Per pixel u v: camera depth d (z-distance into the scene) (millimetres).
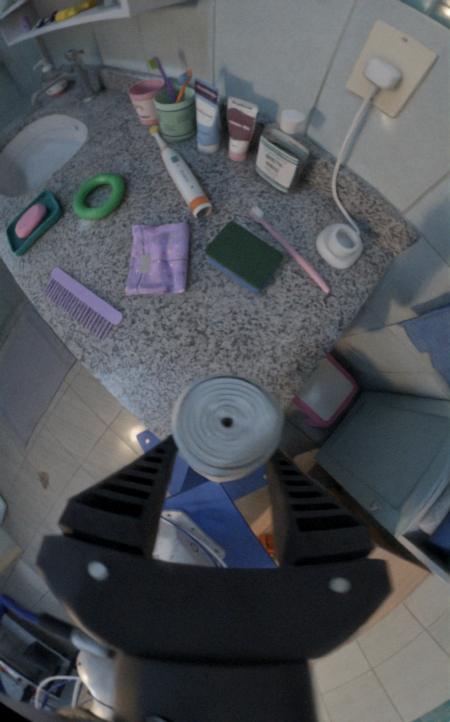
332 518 95
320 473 1187
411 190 274
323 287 368
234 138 337
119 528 73
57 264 351
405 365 703
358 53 137
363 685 200
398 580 425
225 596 52
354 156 295
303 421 1201
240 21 151
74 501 79
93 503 88
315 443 1198
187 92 305
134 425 1145
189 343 357
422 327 400
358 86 179
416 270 396
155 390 350
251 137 332
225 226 340
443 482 472
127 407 345
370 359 872
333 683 262
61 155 524
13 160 441
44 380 1117
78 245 356
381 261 388
